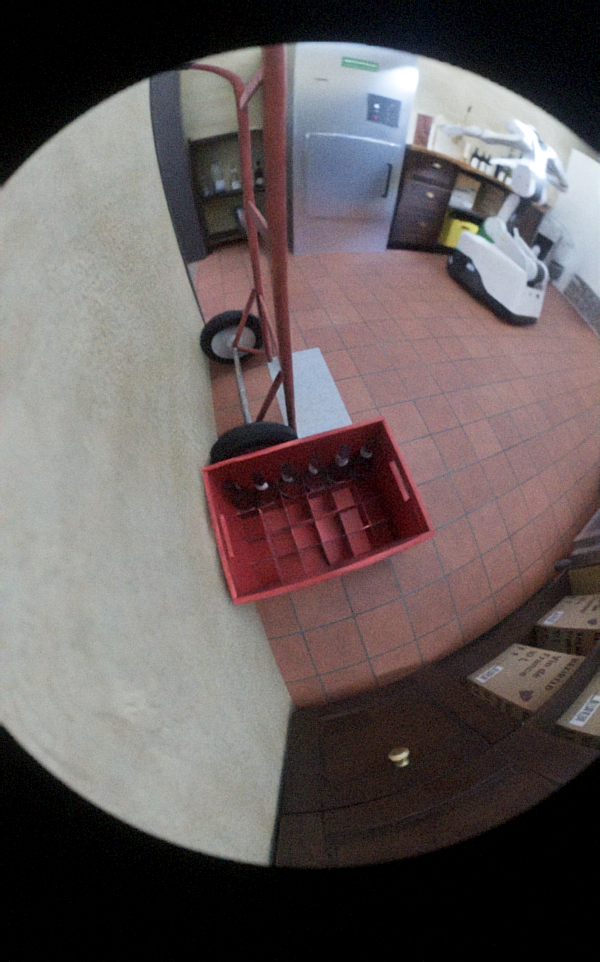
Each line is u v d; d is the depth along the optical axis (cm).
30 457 10.4
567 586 52.0
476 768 9.4
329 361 96.2
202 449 60.8
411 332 106.0
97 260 18.2
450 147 77.6
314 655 57.9
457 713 24.9
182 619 25.4
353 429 56.6
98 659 9.9
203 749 12.4
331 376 92.7
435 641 59.0
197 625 28.4
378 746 24.0
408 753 19.6
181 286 64.1
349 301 113.1
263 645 53.3
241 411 86.4
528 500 76.5
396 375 94.9
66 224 9.4
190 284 77.4
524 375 102.0
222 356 87.8
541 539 70.4
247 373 93.0
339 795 12.3
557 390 101.0
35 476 10.7
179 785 5.4
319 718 38.2
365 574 67.6
